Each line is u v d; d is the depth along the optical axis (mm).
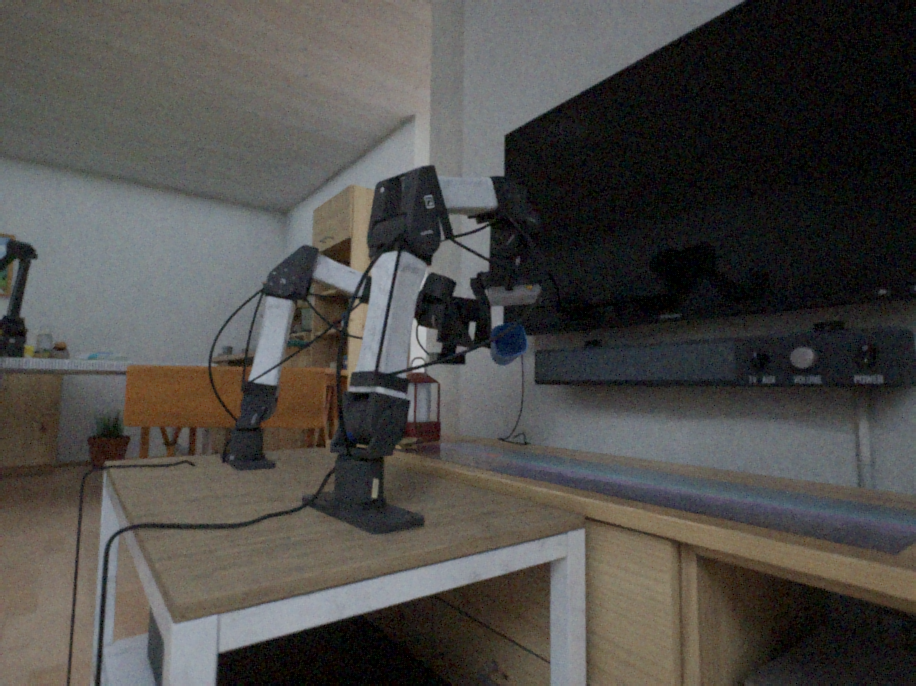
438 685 729
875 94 763
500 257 937
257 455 1053
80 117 3411
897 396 781
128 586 1707
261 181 4454
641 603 619
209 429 2978
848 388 831
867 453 794
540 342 1379
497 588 820
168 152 3915
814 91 828
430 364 658
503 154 1547
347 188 3061
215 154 3940
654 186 1048
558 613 650
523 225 891
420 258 723
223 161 4062
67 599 1599
